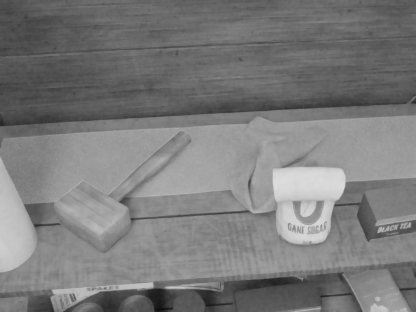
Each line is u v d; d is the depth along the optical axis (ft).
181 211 3.210
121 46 3.287
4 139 3.567
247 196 3.176
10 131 3.620
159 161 3.335
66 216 2.968
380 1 3.220
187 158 3.480
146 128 3.659
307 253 3.036
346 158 3.508
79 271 2.934
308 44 3.423
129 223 3.068
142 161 3.459
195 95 3.660
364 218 3.084
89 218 2.922
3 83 3.410
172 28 3.225
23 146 3.528
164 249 3.036
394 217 2.927
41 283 2.881
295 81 3.653
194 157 3.487
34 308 4.080
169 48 3.346
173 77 3.520
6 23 3.078
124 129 3.649
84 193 3.042
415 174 3.430
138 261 2.982
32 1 2.988
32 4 3.003
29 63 3.314
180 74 3.507
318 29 3.336
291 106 3.830
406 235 3.108
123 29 3.195
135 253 3.015
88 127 3.656
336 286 4.253
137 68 3.433
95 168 3.412
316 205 2.920
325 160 3.493
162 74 3.491
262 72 3.563
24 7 3.012
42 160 3.450
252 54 3.440
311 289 3.820
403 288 4.254
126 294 4.173
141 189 3.310
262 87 3.665
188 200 3.265
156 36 3.257
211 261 2.991
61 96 3.544
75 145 3.541
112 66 3.400
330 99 3.814
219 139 3.595
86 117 3.712
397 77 3.710
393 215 2.929
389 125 3.717
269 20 3.250
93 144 3.549
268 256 3.019
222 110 3.793
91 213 2.947
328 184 2.816
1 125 3.678
